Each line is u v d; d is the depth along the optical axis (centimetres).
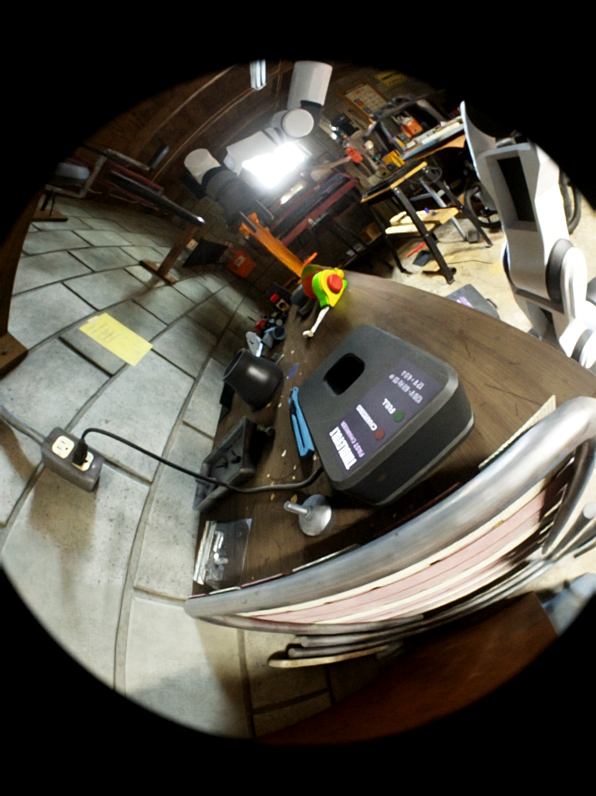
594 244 44.5
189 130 104.1
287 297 77.6
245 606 12.4
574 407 5.7
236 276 254.8
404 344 15.1
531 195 16.1
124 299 62.7
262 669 22.6
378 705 15.9
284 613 22.4
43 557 13.3
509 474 6.7
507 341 14.2
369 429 13.5
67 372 32.7
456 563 16.9
